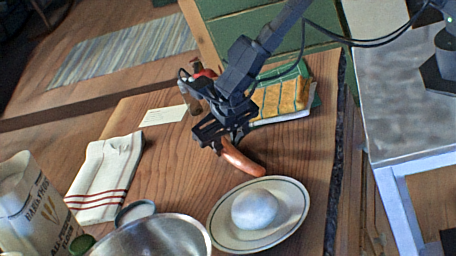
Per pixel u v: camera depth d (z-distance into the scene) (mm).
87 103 4215
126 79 4293
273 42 1215
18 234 1199
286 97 1502
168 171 1477
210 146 1399
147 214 1333
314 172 1281
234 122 1345
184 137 1571
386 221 1750
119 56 4636
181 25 4678
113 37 4993
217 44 2890
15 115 4495
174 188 1414
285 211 1211
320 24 2739
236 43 1247
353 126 1554
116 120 1775
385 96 1399
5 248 1222
